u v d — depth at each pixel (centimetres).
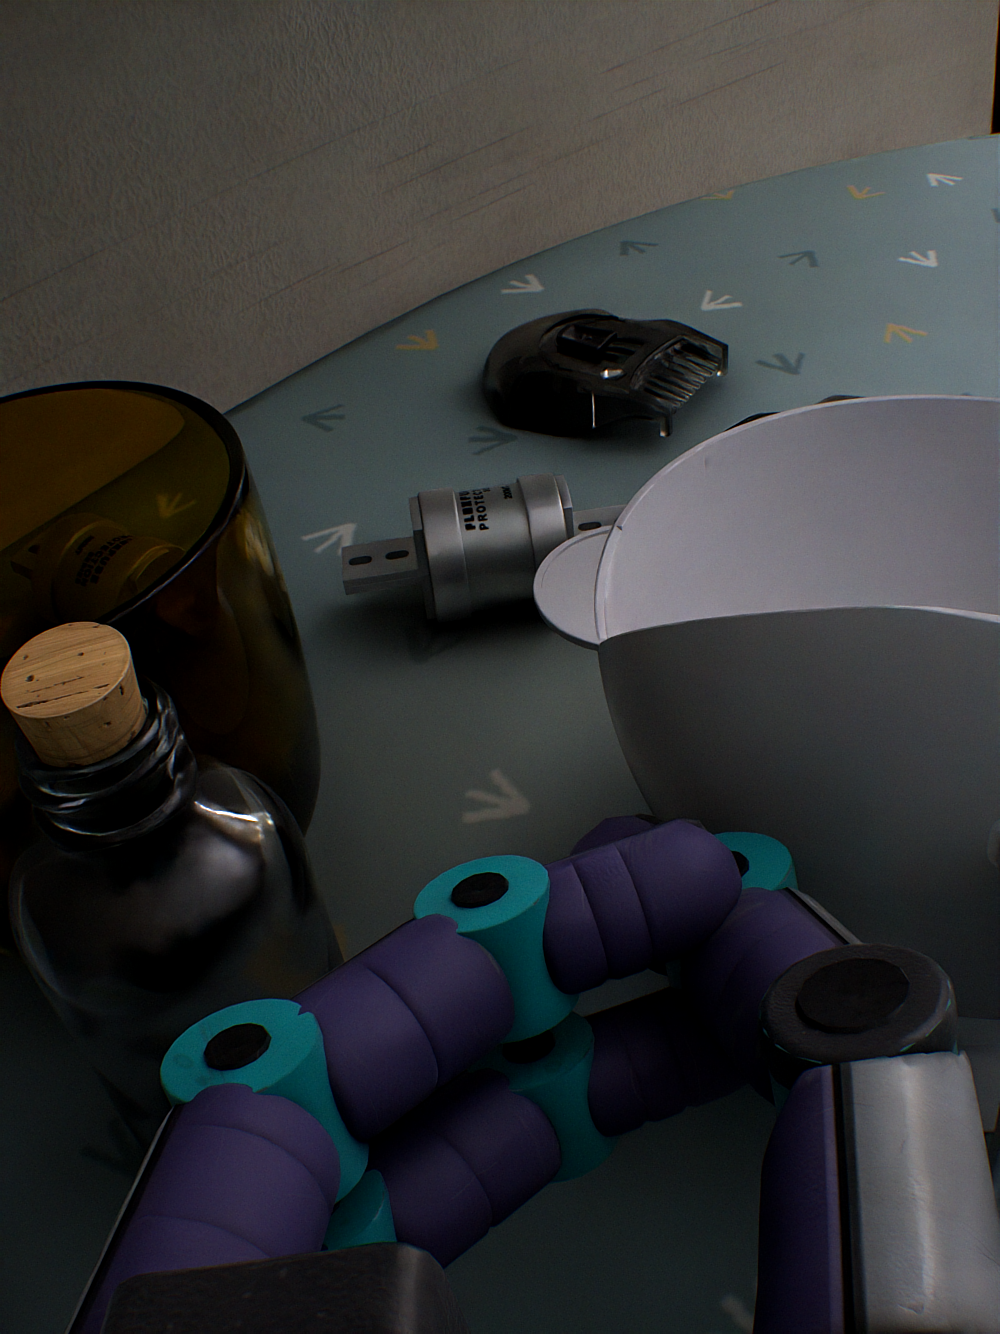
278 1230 9.4
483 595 28.3
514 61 44.0
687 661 15.5
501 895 12.5
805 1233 8.7
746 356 37.1
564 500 27.9
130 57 33.3
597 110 48.3
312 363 39.4
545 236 49.4
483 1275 18.6
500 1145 12.4
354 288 43.5
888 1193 8.7
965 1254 8.2
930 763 13.5
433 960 11.9
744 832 14.1
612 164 50.4
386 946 12.1
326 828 25.5
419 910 12.7
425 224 44.5
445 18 40.8
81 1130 20.9
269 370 42.3
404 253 44.4
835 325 38.1
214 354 40.4
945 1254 8.1
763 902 12.7
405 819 25.5
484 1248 18.9
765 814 15.2
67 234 34.5
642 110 50.2
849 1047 10.3
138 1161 20.4
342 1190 11.1
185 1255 8.8
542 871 12.8
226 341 40.5
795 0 54.4
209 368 40.5
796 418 22.7
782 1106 11.0
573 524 28.2
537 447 34.5
